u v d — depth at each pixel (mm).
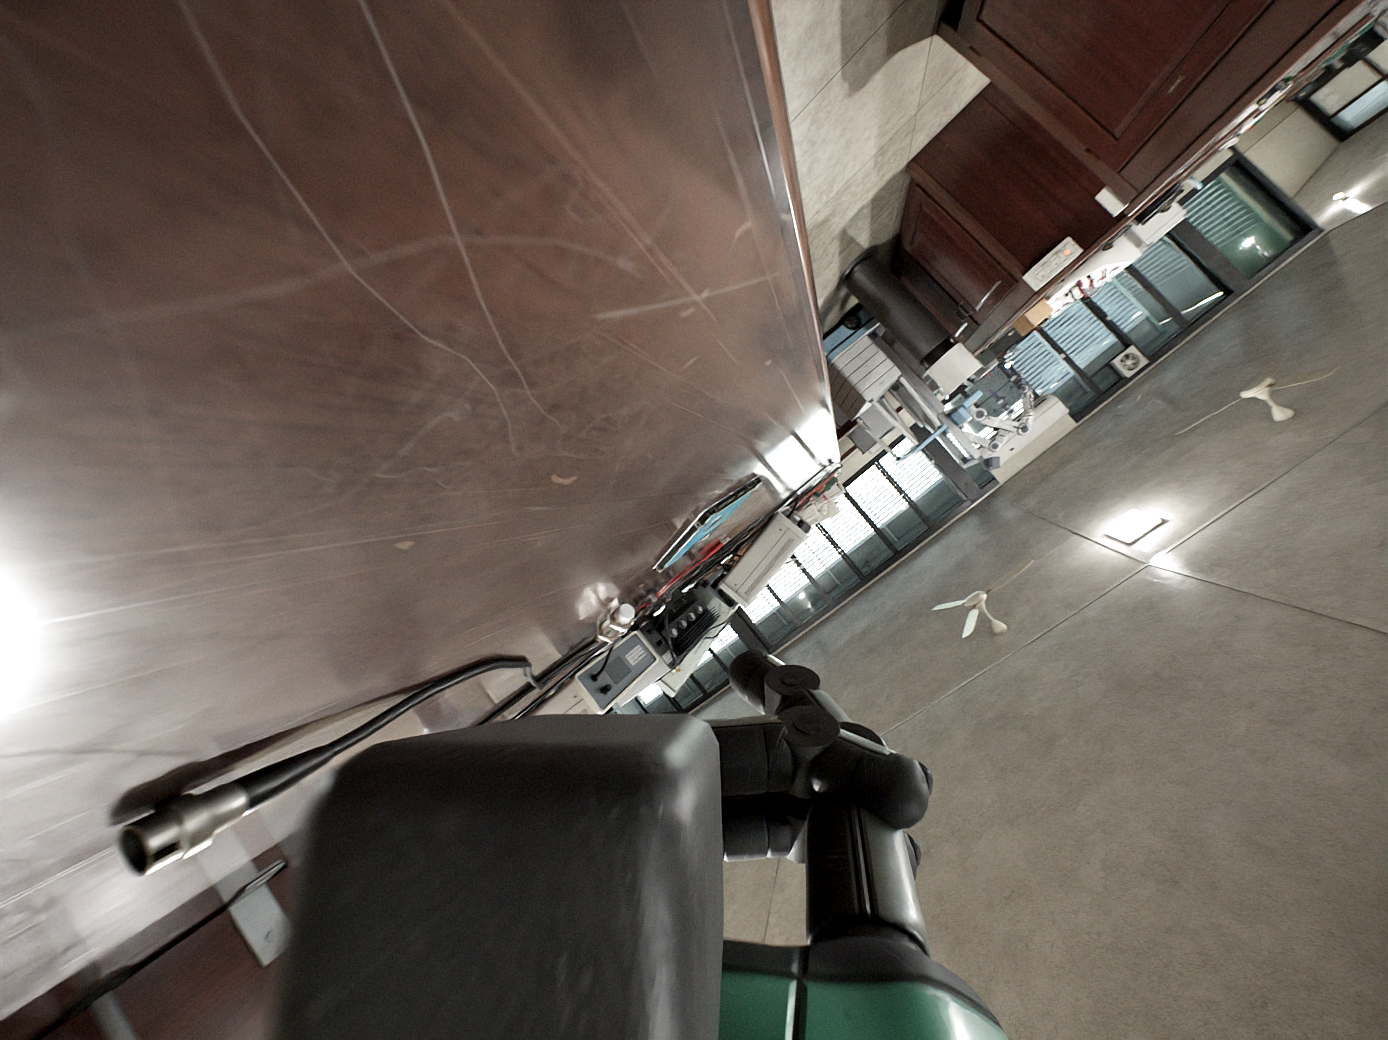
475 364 60
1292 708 1764
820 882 84
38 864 82
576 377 80
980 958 1850
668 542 326
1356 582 1978
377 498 68
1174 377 4828
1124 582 3327
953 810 2699
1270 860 1428
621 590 369
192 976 280
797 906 2913
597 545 192
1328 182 7334
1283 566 2362
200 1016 271
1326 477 2633
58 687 52
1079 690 2771
